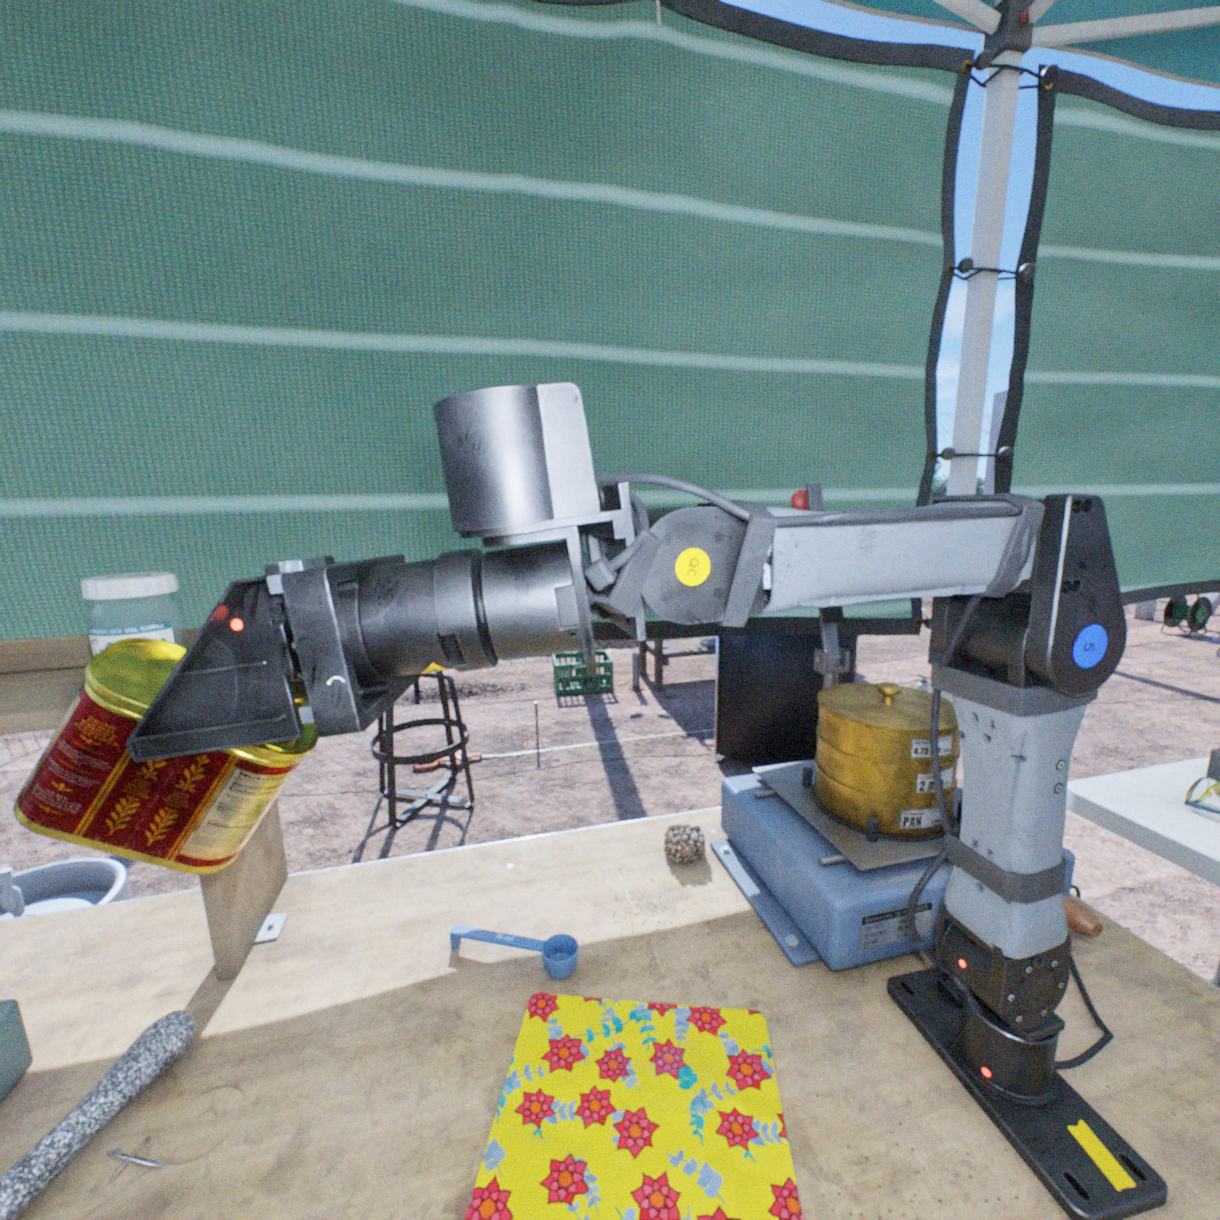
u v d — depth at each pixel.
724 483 0.842
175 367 0.631
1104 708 3.315
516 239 0.696
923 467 0.930
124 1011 0.518
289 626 0.236
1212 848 0.821
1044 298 0.920
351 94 0.638
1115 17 0.907
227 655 0.237
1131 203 0.934
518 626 0.250
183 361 0.632
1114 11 0.905
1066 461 0.973
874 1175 0.381
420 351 0.693
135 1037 0.492
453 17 0.662
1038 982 0.392
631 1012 0.504
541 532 0.250
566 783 2.537
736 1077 0.446
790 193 0.793
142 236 0.602
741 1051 0.467
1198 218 0.959
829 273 0.820
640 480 0.273
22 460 0.614
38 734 3.231
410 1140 0.407
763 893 0.647
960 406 0.942
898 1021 0.493
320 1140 0.408
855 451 0.876
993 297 0.897
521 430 0.231
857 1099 0.429
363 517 0.719
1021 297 0.919
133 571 0.661
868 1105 0.425
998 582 0.313
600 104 0.702
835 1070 0.452
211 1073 0.459
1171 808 0.928
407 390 0.700
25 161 0.570
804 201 0.800
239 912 0.566
